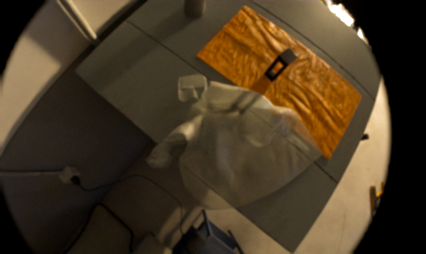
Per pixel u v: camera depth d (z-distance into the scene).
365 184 1.744
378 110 1.899
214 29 0.465
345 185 1.746
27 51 0.347
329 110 0.427
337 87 0.439
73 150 0.784
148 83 0.437
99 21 0.468
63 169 0.807
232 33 0.462
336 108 0.428
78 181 0.824
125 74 0.442
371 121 1.872
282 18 0.475
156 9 0.477
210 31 0.464
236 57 0.450
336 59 0.455
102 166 1.192
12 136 0.450
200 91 0.434
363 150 1.811
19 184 0.587
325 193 0.393
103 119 0.835
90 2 0.402
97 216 1.691
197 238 0.949
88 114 0.715
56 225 1.135
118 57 0.450
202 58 0.449
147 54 0.451
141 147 1.659
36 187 0.699
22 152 0.522
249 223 1.688
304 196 0.392
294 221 0.382
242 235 1.669
